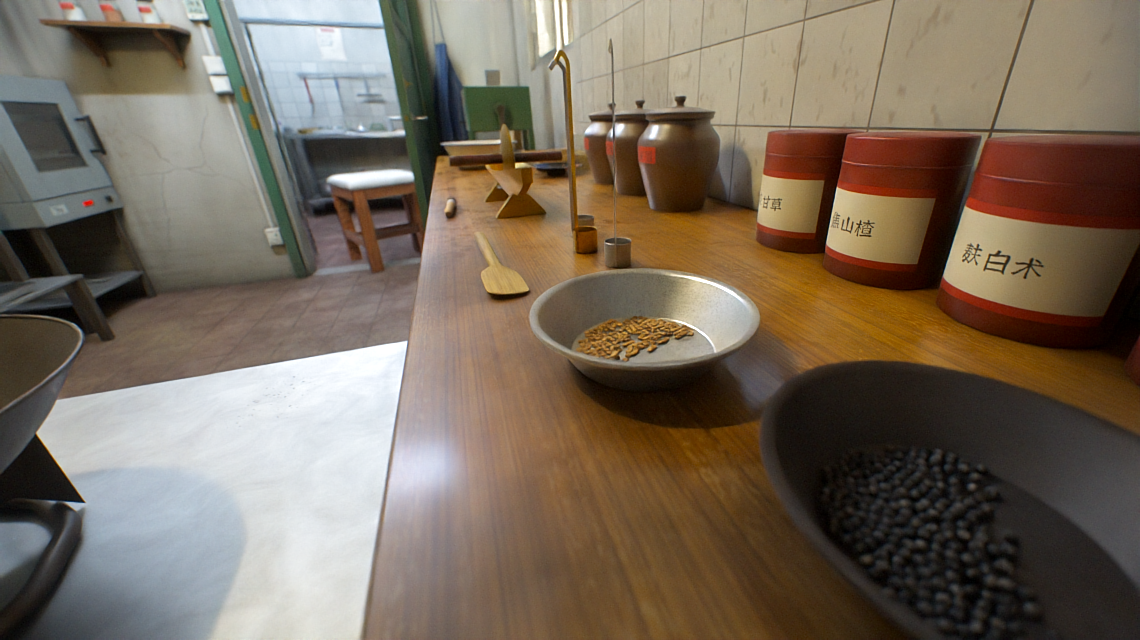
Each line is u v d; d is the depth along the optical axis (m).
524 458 0.234
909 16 0.503
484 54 2.862
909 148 0.394
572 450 0.239
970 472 0.211
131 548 0.320
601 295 0.384
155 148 2.471
